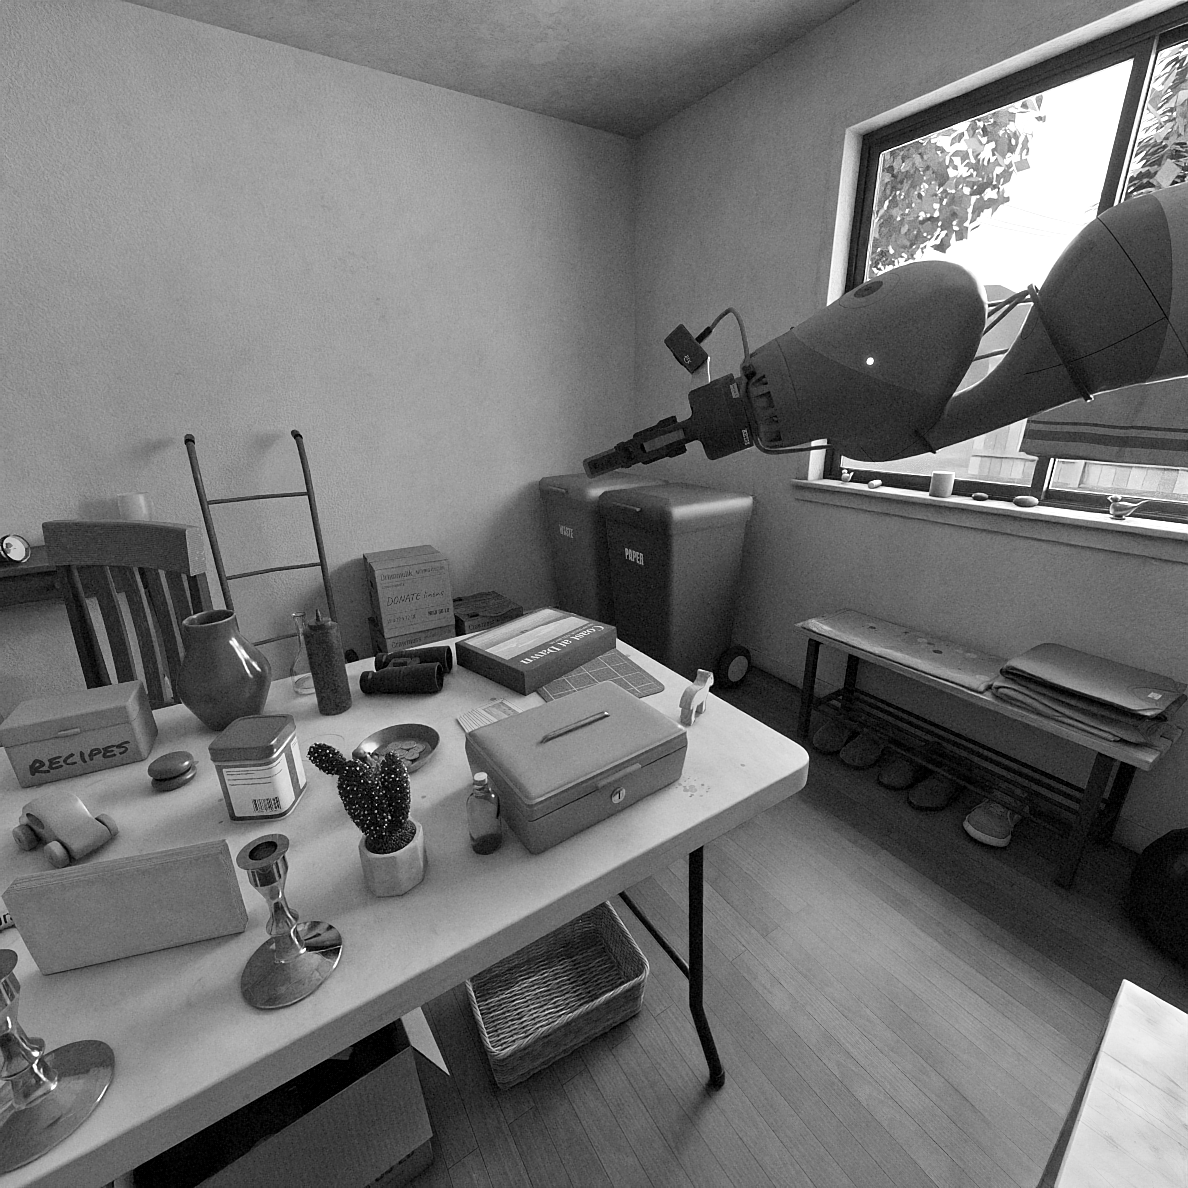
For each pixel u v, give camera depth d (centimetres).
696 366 54.2
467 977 57.8
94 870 53.0
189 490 215.9
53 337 185.1
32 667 204.9
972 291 44.9
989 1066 110.7
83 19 170.3
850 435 53.5
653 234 276.5
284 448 229.2
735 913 144.2
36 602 176.7
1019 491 176.7
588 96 233.6
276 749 71.9
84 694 86.7
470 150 236.4
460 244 244.1
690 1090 107.7
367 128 215.4
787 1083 108.5
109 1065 46.5
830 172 196.1
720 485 271.4
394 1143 85.6
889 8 172.7
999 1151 98.3
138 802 77.9
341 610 258.9
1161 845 136.6
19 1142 41.5
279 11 179.4
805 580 240.3
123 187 184.5
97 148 179.0
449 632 253.5
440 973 55.7
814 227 206.4
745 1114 104.0
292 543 240.2
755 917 143.0
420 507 265.7
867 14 178.1
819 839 167.5
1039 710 146.6
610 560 248.1
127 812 76.0
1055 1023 118.0
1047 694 145.0
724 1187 94.5
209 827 73.1
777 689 252.6
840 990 125.2
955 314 45.1
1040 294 45.9
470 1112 105.0
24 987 53.4
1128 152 143.3
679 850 71.9
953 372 47.6
